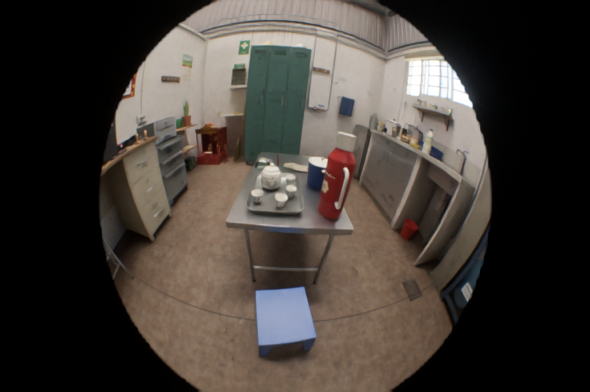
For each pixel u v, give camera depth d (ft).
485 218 1.146
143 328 0.974
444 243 3.002
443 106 2.660
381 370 1.221
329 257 3.501
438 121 3.319
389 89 6.099
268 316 1.494
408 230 3.988
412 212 4.308
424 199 4.049
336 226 1.932
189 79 4.901
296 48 4.747
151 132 2.674
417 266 3.220
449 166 3.096
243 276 2.790
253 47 4.555
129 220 2.289
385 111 6.860
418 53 2.912
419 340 1.458
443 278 2.289
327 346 1.799
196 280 2.414
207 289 2.339
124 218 2.247
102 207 1.325
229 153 8.590
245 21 4.409
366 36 5.230
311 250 3.637
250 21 4.499
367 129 6.441
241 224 1.778
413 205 4.143
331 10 4.334
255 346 1.696
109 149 1.079
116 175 1.590
